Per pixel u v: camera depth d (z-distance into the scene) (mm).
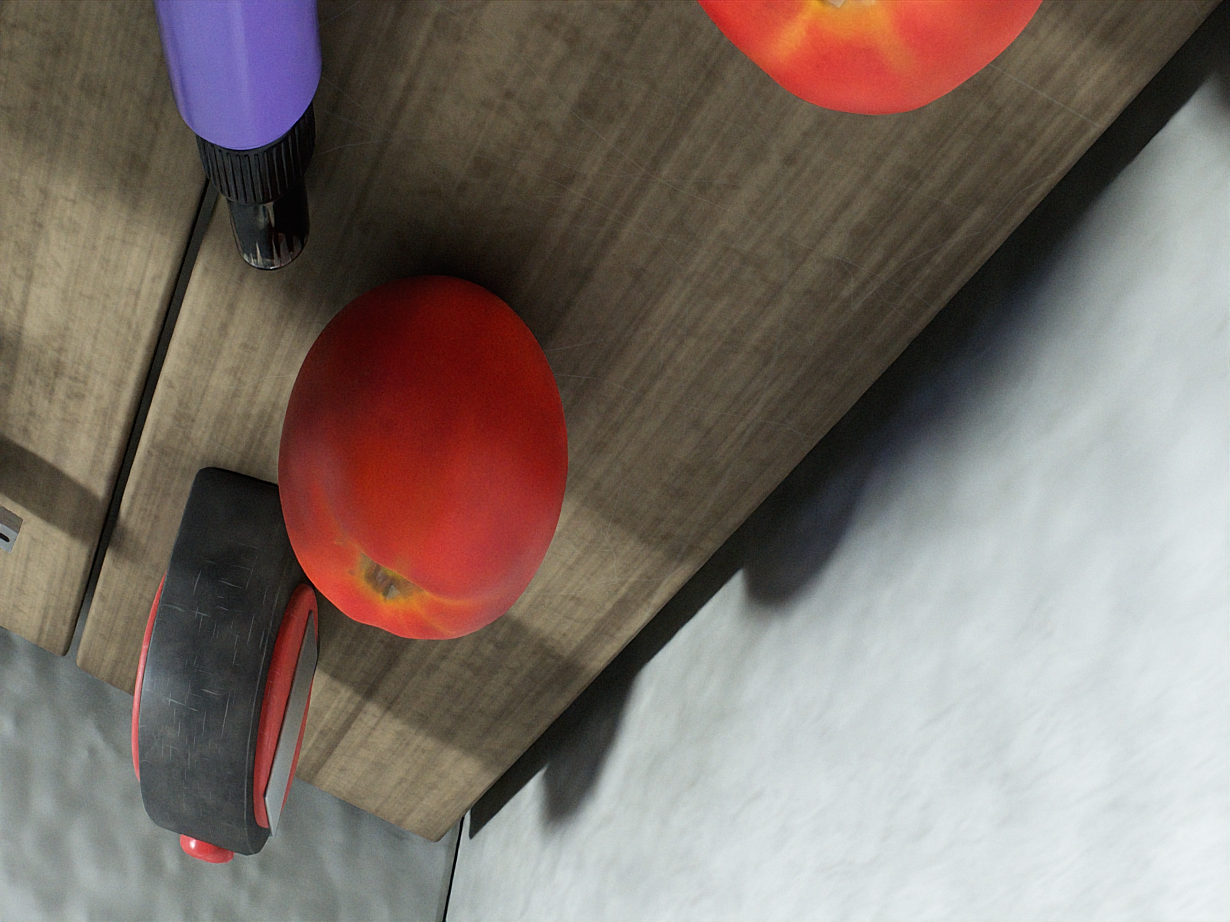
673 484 371
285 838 541
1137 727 233
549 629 430
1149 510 248
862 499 350
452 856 570
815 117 283
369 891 549
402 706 481
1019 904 248
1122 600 247
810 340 326
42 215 347
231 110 266
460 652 449
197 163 325
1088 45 258
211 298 356
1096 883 231
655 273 321
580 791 467
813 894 314
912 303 312
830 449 375
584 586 411
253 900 528
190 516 394
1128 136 288
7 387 401
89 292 364
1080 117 270
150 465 412
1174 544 239
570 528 393
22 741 509
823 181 294
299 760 526
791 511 386
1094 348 278
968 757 277
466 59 290
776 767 349
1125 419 262
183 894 517
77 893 499
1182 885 212
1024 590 276
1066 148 276
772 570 385
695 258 316
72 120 323
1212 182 257
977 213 291
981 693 279
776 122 286
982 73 268
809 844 323
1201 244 255
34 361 390
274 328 359
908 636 311
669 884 384
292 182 293
